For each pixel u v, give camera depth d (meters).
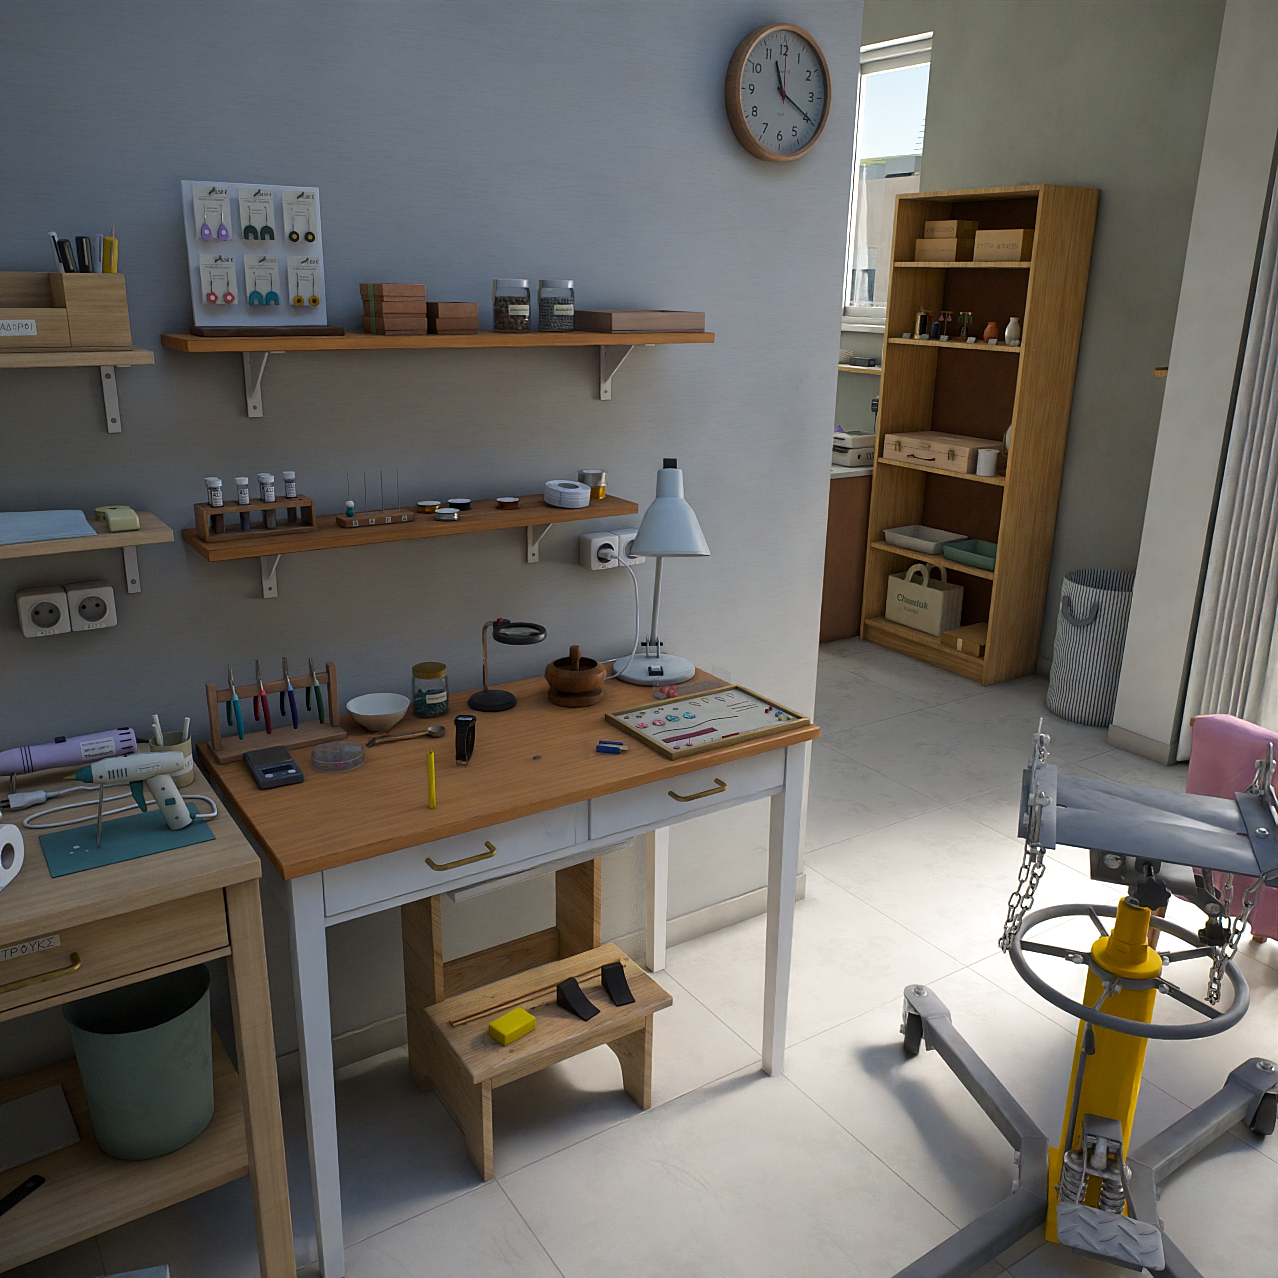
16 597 1.673
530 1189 1.931
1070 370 4.160
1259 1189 1.959
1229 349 3.310
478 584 2.110
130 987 1.787
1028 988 2.507
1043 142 4.160
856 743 3.820
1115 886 2.940
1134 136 3.866
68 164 1.576
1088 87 3.979
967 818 3.299
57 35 1.530
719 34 2.083
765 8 2.122
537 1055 1.899
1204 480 3.434
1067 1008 1.614
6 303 1.562
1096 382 4.130
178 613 1.822
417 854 1.630
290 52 1.694
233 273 1.668
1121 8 3.835
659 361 2.200
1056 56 4.063
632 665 2.228
